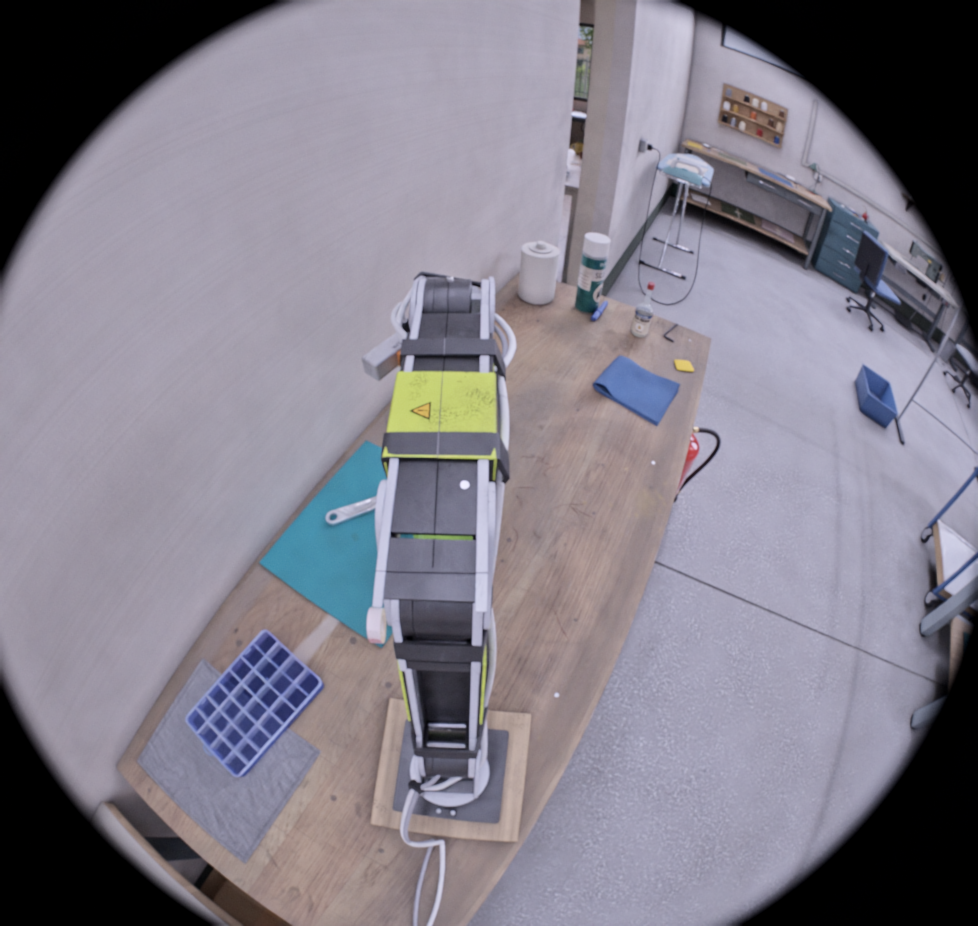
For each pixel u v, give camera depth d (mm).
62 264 259
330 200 566
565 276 2822
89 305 314
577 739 595
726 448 2085
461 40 562
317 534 789
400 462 296
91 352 341
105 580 447
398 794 521
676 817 1128
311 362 705
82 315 311
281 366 645
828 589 1613
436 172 749
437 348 348
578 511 832
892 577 1616
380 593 248
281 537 782
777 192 3277
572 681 650
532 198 1187
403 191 699
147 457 470
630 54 1373
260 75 330
